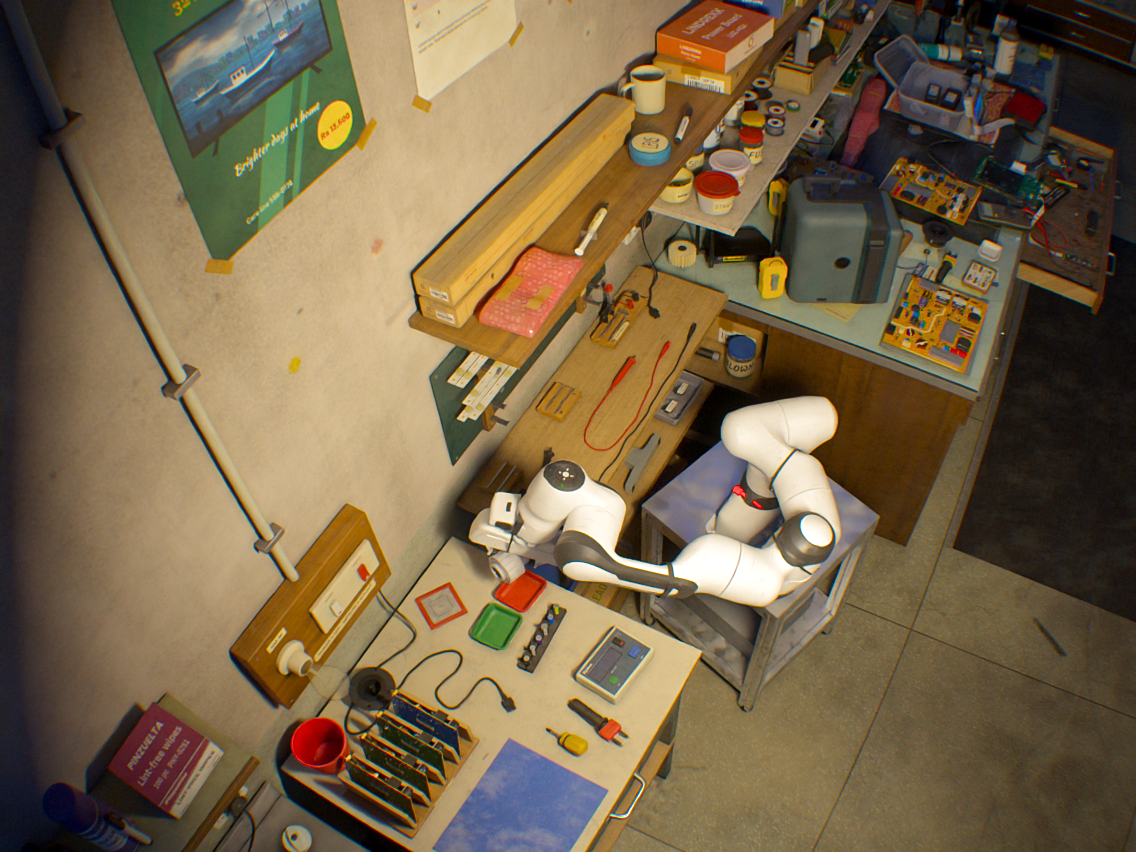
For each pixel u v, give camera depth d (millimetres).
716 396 3103
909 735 2420
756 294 2454
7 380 878
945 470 2990
